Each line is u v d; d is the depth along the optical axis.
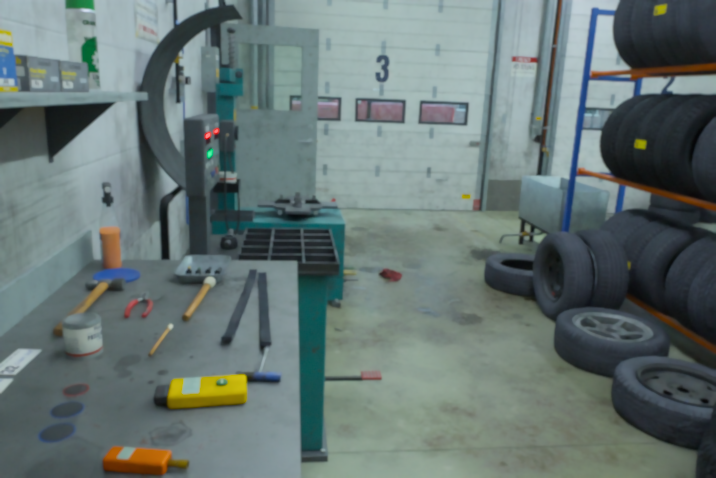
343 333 3.561
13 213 1.390
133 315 1.423
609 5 7.146
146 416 0.990
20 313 1.365
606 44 7.265
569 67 7.284
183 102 3.397
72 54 1.324
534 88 7.368
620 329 3.374
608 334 3.284
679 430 2.490
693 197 3.455
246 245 2.386
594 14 4.424
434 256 5.377
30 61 1.016
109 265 1.758
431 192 7.496
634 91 4.633
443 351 3.366
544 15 7.154
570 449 2.463
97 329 1.196
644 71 3.861
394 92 7.126
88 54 1.330
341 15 6.839
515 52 7.229
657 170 3.550
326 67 6.965
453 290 4.445
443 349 3.392
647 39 3.627
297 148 5.568
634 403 2.631
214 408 1.024
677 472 2.337
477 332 3.661
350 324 3.705
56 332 1.280
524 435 2.552
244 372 1.123
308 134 5.555
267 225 3.852
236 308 1.476
